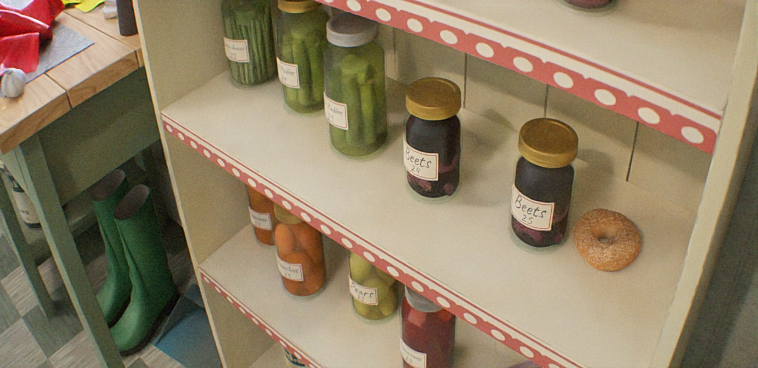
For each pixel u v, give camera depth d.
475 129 0.960
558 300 0.703
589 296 0.705
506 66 0.537
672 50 0.487
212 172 1.191
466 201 0.837
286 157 0.922
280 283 1.193
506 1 0.556
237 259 1.243
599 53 0.480
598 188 0.848
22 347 1.671
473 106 0.993
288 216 1.060
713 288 0.867
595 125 0.857
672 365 0.638
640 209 0.813
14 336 1.701
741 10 0.560
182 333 1.731
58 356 1.654
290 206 0.881
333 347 1.078
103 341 1.196
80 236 2.048
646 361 0.631
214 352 1.682
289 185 0.873
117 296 1.759
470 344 1.074
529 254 0.760
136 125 1.142
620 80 0.468
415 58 1.028
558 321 0.681
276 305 1.152
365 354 1.066
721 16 0.545
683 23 0.528
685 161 0.781
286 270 1.118
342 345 1.081
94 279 1.893
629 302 0.694
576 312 0.689
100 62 1.016
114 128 1.101
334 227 0.829
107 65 1.005
